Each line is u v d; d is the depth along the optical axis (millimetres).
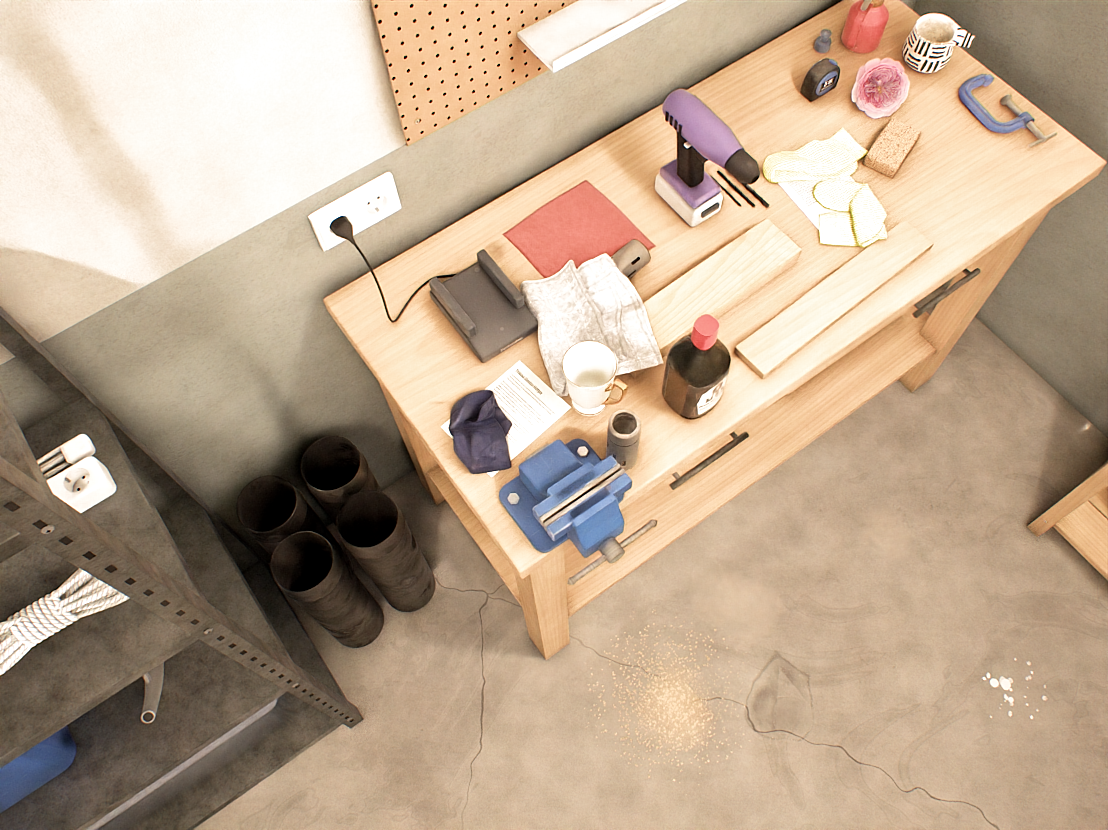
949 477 2405
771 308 1610
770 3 1829
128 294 1386
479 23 1372
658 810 2070
